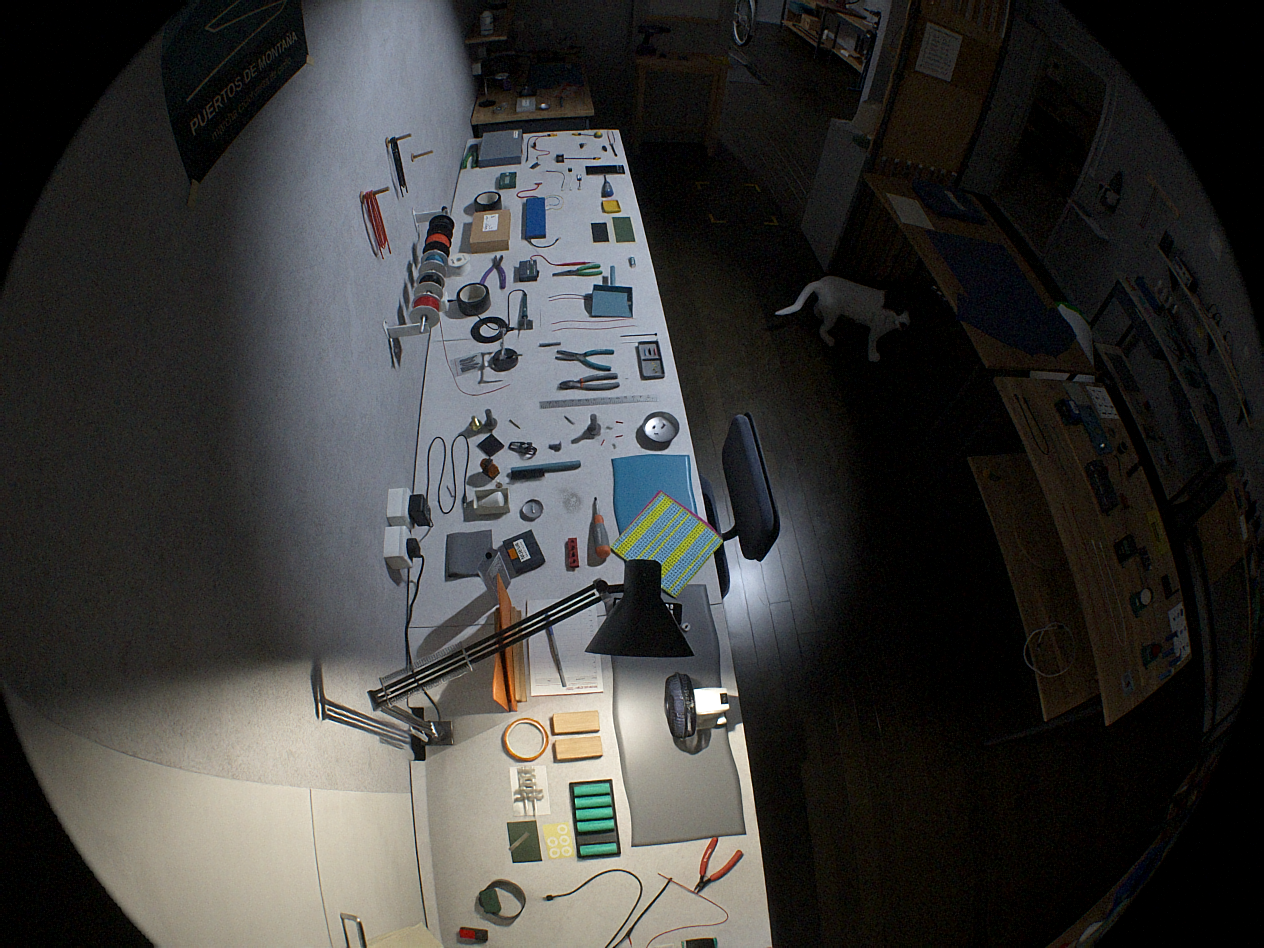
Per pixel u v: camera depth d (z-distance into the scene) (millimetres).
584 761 1075
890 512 2230
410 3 1060
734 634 1966
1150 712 1724
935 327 2815
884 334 2744
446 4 1492
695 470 1415
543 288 1714
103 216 262
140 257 342
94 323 288
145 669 345
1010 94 2799
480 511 1319
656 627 683
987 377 2663
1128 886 932
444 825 988
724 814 1026
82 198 214
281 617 639
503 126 2391
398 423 1271
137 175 296
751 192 3329
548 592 1249
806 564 2106
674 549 1304
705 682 1163
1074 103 3505
